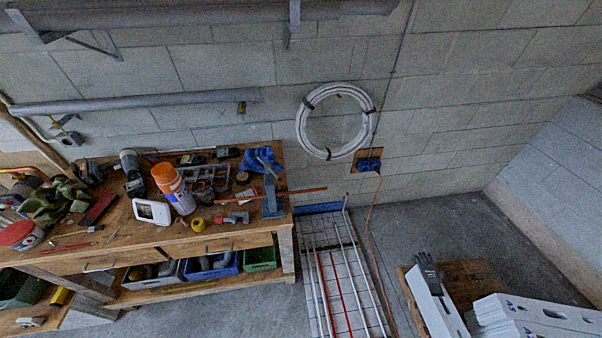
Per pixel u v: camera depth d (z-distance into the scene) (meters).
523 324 0.927
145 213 0.869
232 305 1.423
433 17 0.934
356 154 1.448
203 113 1.092
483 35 1.022
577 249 1.449
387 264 1.605
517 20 0.996
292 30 0.631
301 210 1.846
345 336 1.280
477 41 1.038
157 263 1.342
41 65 0.847
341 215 1.876
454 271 1.457
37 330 1.000
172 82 0.964
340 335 1.283
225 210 0.923
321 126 1.260
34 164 1.134
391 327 1.333
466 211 1.932
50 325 1.014
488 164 1.791
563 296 1.448
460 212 1.925
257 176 1.064
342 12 0.705
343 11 0.703
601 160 1.298
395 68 1.073
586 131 1.347
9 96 0.908
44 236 0.838
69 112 0.878
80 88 0.926
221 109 1.091
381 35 0.955
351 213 1.925
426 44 1.012
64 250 0.801
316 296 1.398
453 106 1.300
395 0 0.806
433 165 1.689
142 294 1.261
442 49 1.040
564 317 0.953
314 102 1.049
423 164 1.661
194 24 0.623
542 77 1.245
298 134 1.132
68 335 1.315
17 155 1.083
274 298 1.450
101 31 0.795
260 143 1.252
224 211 0.919
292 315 1.381
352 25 0.910
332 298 1.422
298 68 1.003
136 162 1.071
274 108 1.131
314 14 0.644
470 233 1.780
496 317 0.998
